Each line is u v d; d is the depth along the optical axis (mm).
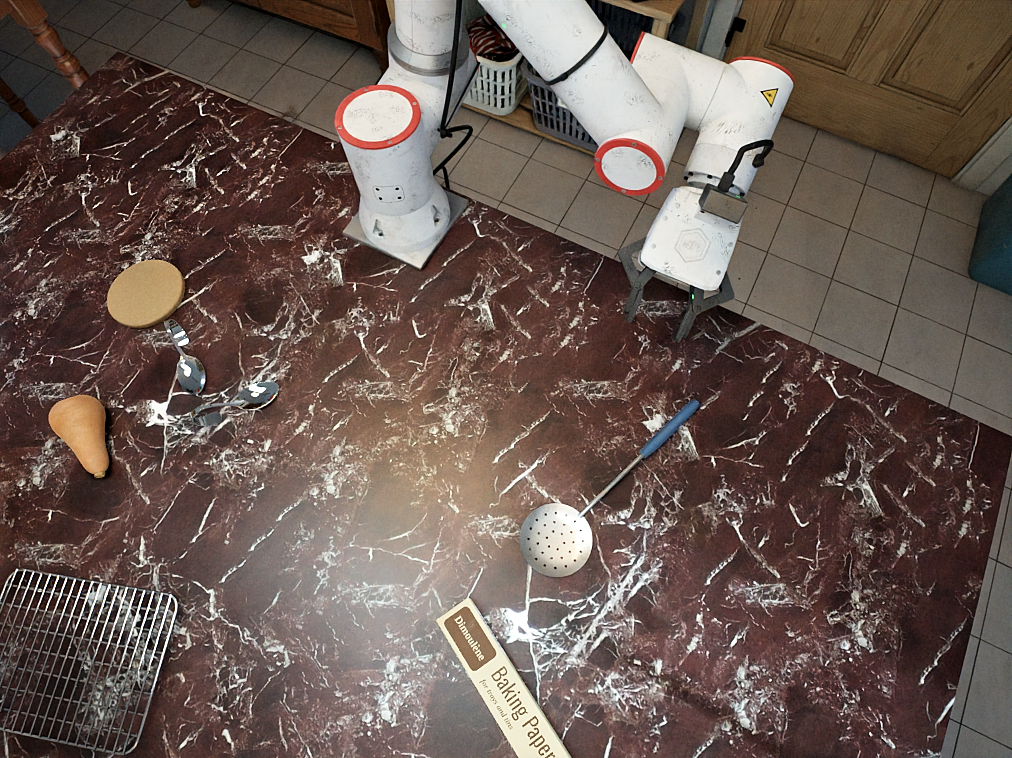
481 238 975
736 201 591
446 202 959
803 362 881
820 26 1690
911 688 710
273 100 2063
